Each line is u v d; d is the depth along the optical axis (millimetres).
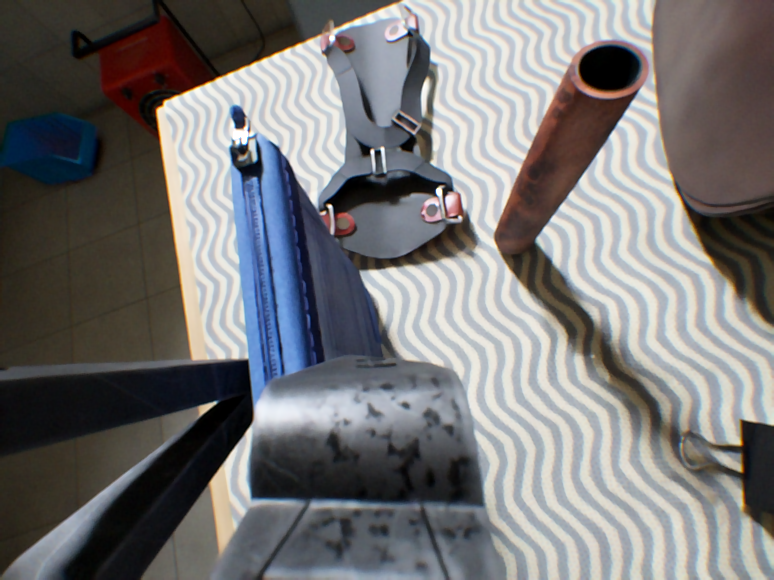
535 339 196
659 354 183
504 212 174
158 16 965
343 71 243
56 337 1219
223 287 239
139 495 62
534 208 147
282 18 1375
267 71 277
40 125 1331
